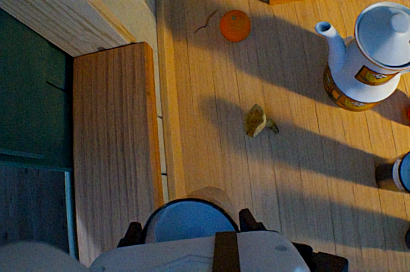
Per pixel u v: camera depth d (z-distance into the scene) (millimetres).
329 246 515
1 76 300
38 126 354
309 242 522
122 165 396
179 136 589
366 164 527
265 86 585
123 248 148
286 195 544
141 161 392
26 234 1119
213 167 576
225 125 586
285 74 582
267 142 566
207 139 587
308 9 596
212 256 131
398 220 500
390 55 355
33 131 343
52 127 401
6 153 304
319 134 554
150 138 396
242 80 595
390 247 494
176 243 148
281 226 536
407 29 329
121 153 399
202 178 576
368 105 484
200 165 581
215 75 606
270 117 573
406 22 330
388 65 359
